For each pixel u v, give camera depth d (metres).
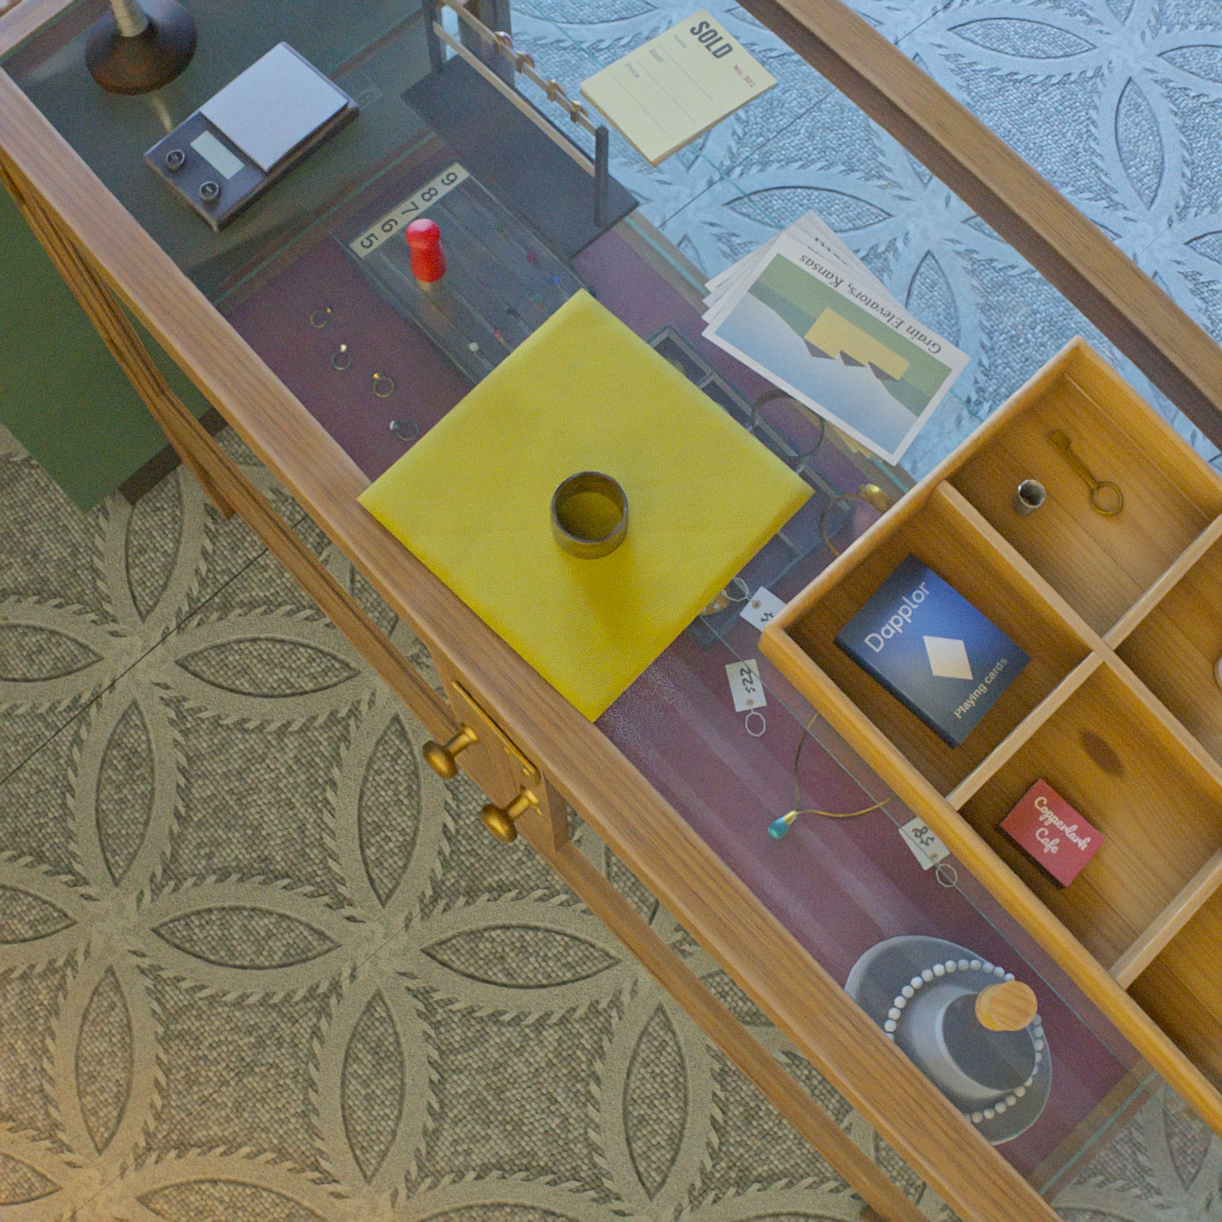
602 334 0.941
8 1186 1.675
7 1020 1.730
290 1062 1.726
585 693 0.879
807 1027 0.831
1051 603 0.858
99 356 1.569
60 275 1.407
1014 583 0.879
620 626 0.892
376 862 1.792
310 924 1.771
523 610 0.892
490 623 0.889
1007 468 0.916
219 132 0.964
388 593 0.905
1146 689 0.845
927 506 0.904
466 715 1.088
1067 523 0.907
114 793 1.808
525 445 0.921
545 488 0.914
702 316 0.941
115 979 1.748
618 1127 1.712
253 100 0.966
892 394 0.928
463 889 1.785
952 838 0.837
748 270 0.952
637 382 0.933
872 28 1.007
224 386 0.929
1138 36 2.125
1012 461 0.918
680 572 0.901
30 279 1.375
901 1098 0.820
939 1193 0.869
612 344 0.939
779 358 0.933
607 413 0.927
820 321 0.941
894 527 0.881
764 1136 1.713
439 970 1.759
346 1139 1.703
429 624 0.890
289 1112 1.710
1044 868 0.839
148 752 1.822
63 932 1.761
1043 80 2.097
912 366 0.934
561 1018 1.746
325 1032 1.737
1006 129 2.072
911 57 2.102
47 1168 1.683
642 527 0.908
